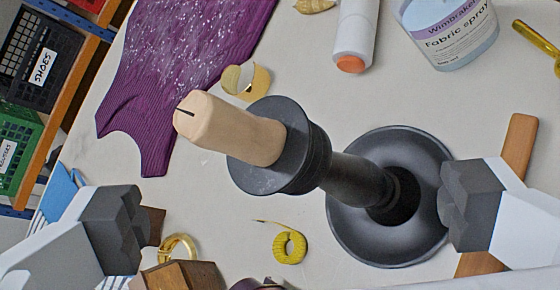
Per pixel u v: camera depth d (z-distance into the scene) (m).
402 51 0.515
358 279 0.475
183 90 0.722
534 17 0.428
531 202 0.083
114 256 0.097
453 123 0.457
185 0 0.794
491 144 0.427
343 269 0.489
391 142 0.490
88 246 0.094
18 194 1.701
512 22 0.431
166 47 0.789
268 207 0.575
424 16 0.410
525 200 0.084
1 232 2.159
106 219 0.092
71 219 0.092
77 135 0.944
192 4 0.777
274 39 0.648
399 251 0.451
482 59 0.454
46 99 1.642
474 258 0.378
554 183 0.381
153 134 0.740
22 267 0.079
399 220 0.456
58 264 0.087
